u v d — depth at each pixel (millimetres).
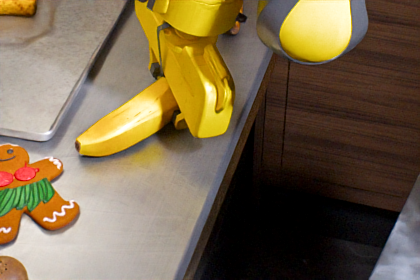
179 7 952
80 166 1022
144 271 899
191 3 942
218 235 2140
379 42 1988
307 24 842
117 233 940
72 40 1217
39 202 962
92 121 1086
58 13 1270
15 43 1209
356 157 2162
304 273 2174
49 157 1020
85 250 921
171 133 1070
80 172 1014
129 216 960
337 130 2138
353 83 2060
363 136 2126
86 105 1111
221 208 2133
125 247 925
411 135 2088
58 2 1293
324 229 2291
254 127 2400
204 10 945
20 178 988
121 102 1116
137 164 1026
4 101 1109
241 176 2315
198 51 994
